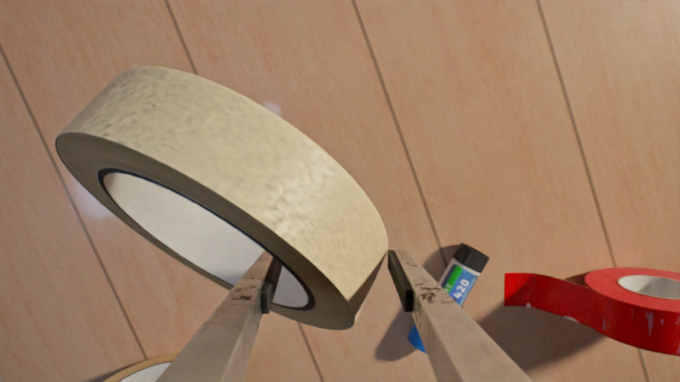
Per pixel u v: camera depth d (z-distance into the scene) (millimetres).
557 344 385
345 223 113
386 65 348
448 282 353
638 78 353
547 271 375
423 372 386
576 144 360
